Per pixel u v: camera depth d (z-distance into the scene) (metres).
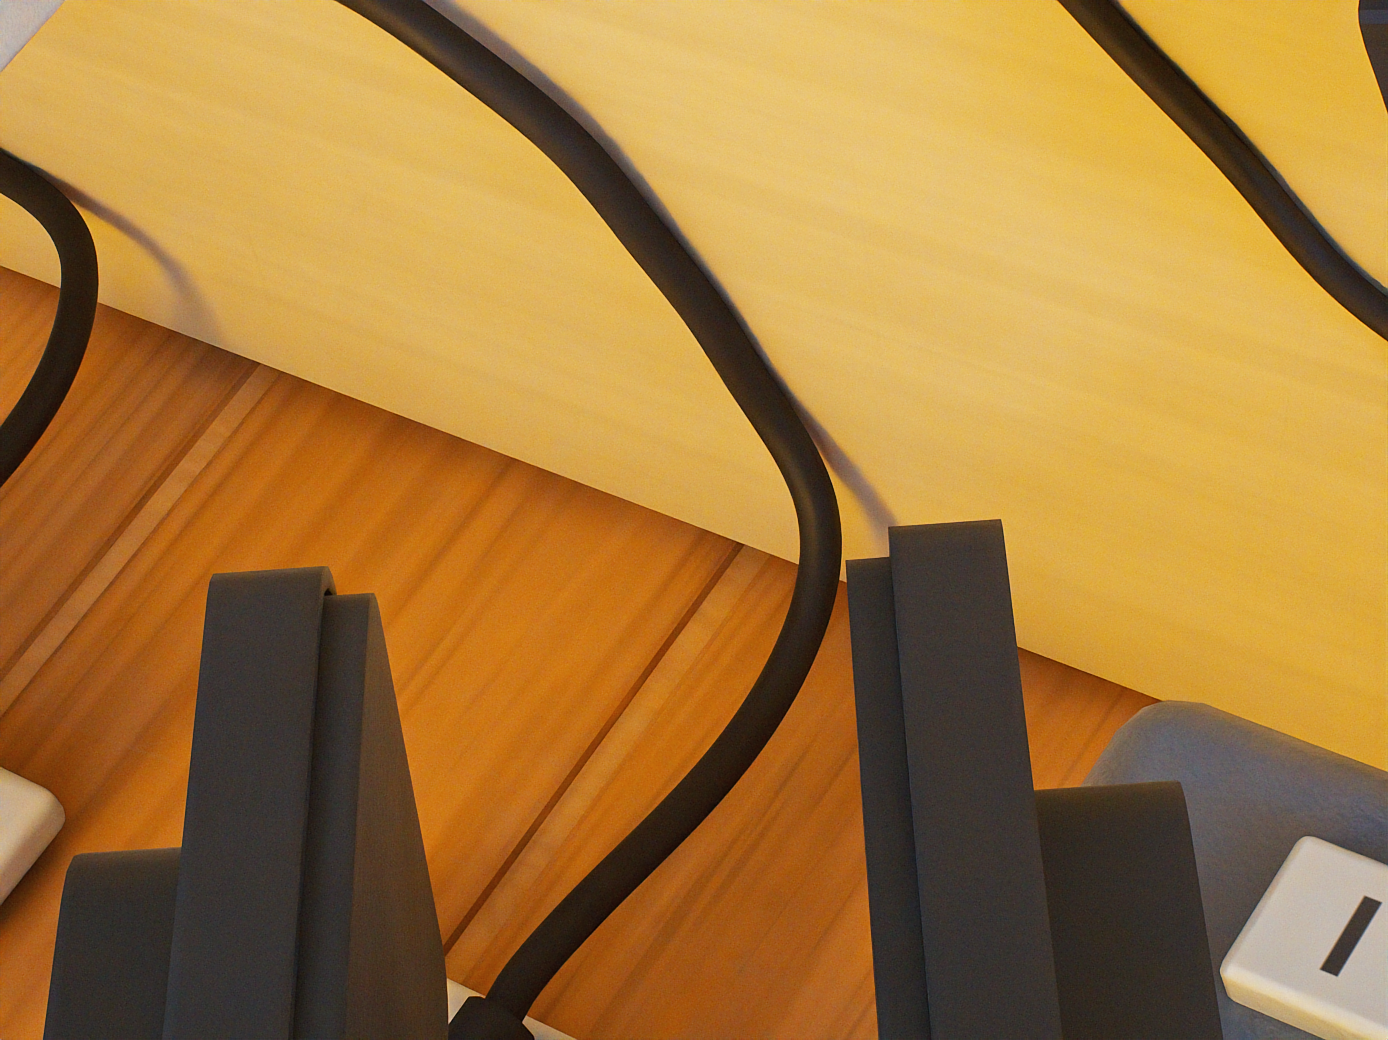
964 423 0.506
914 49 0.444
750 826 0.550
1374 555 0.473
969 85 0.443
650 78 0.483
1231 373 0.459
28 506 0.630
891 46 0.446
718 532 0.577
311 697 0.164
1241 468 0.475
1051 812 0.167
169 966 0.154
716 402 0.543
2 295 0.663
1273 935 0.288
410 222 0.554
